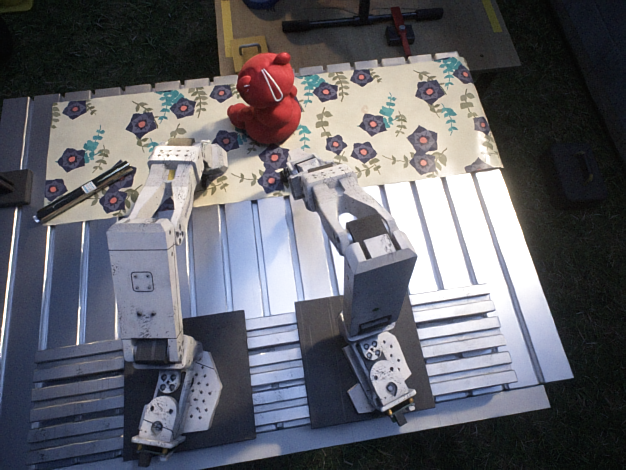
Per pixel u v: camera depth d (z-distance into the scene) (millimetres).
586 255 1386
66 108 685
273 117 597
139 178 642
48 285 588
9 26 1691
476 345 523
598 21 1514
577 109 1602
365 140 676
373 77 723
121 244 343
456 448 1168
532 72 1663
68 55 1643
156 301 360
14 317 562
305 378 499
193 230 614
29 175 630
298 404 500
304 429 523
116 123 677
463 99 702
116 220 617
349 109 697
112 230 341
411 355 511
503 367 521
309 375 500
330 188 401
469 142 672
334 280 603
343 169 407
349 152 667
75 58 1639
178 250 602
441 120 692
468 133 678
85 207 622
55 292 576
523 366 554
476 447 1170
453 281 594
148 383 493
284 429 523
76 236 606
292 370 508
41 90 1580
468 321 534
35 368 540
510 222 629
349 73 725
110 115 682
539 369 555
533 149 1532
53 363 511
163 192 425
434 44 1055
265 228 617
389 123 689
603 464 1162
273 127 616
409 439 1174
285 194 637
